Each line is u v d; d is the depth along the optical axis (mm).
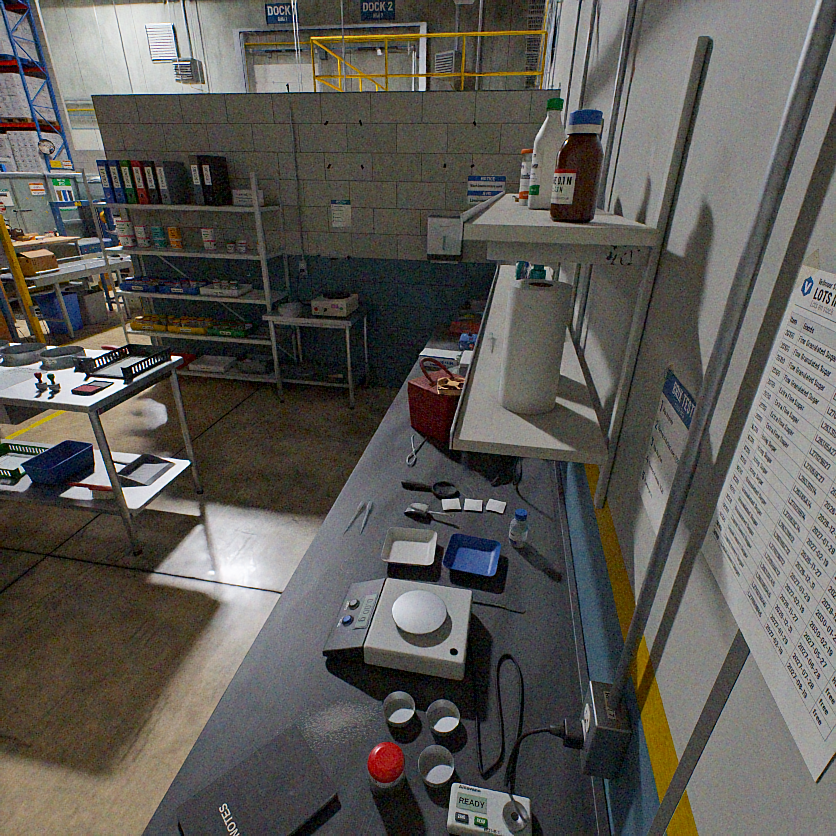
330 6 17614
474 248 3986
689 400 557
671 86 751
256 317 4620
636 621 592
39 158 16403
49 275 5619
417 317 4331
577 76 2287
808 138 375
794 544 343
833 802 285
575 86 2339
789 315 376
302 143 3873
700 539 496
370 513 1470
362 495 1553
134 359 2647
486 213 878
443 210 3902
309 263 4294
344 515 1459
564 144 680
